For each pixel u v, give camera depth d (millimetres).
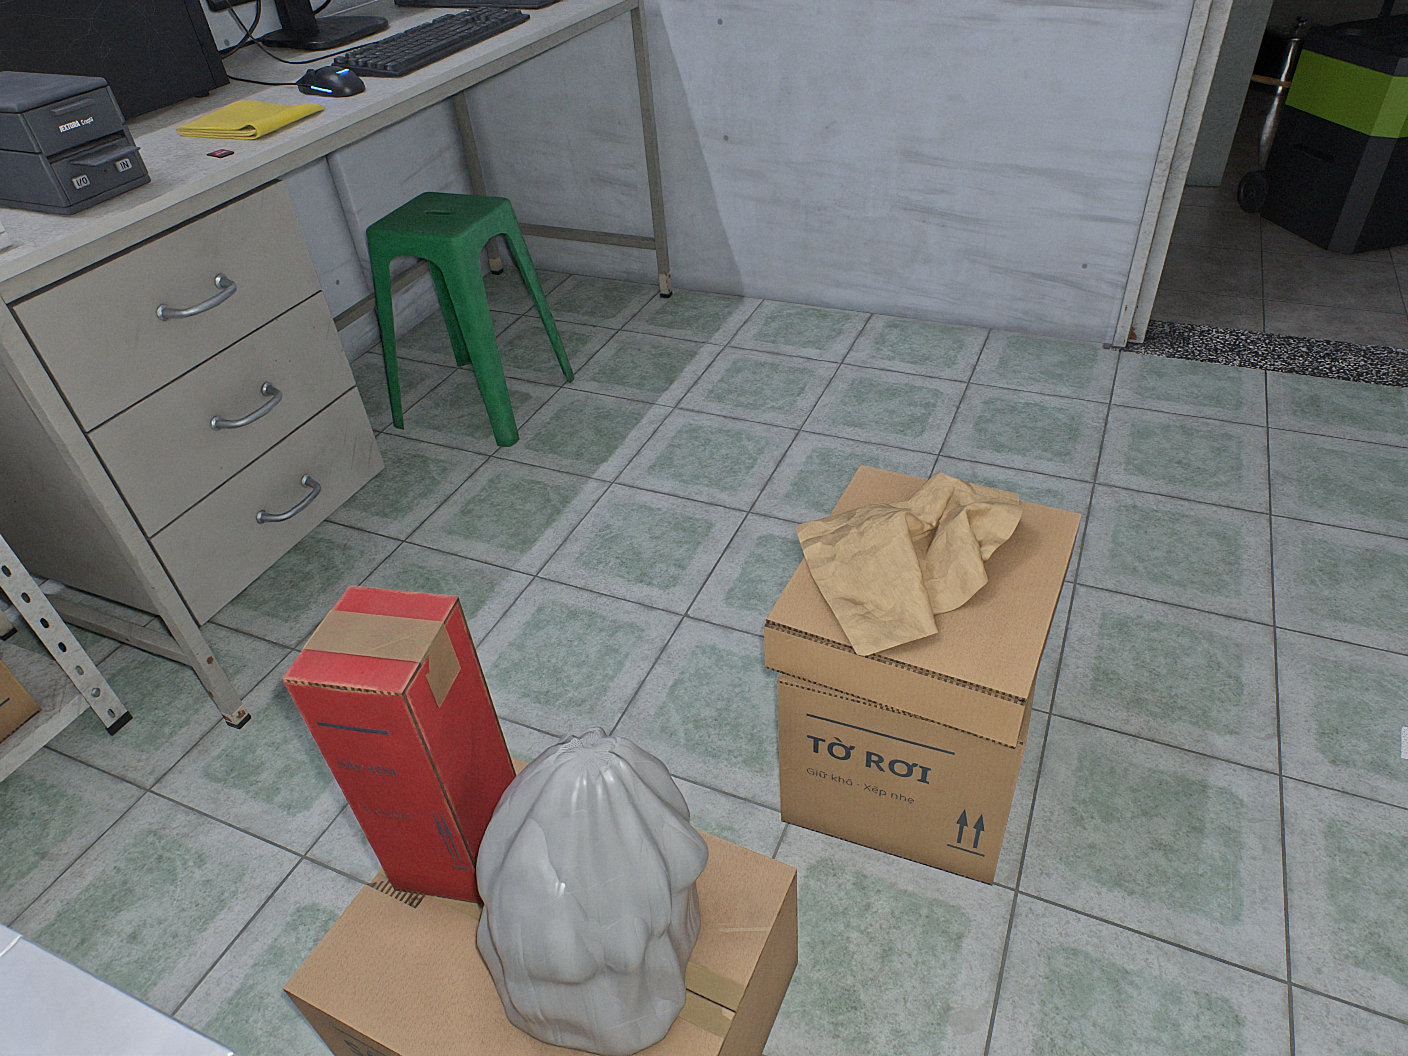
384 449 2050
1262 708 1360
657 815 772
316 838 1294
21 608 1292
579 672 1501
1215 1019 1039
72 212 1107
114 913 1228
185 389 1244
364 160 2225
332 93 1473
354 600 851
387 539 1802
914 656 999
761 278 2467
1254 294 2337
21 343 1046
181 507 1276
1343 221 2411
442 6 2029
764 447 1960
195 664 1366
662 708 1432
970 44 1936
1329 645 1443
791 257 2395
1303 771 1275
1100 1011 1053
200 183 1200
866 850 1224
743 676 1471
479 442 2047
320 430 1478
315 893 1230
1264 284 2375
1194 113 1867
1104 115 1916
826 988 1091
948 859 1175
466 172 2570
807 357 2243
